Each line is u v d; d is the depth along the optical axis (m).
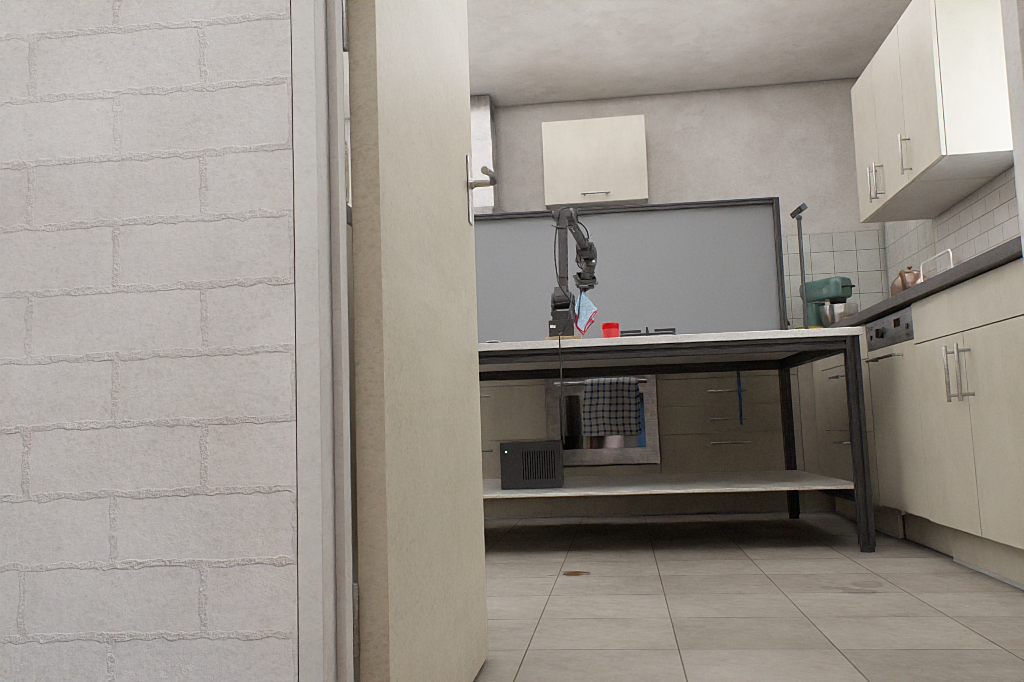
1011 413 2.439
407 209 1.403
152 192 1.147
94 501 1.116
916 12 3.749
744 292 4.773
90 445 1.124
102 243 1.149
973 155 3.556
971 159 3.610
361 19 1.269
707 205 4.806
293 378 1.101
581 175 5.406
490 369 4.654
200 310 1.124
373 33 1.265
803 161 5.615
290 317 1.109
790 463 4.619
